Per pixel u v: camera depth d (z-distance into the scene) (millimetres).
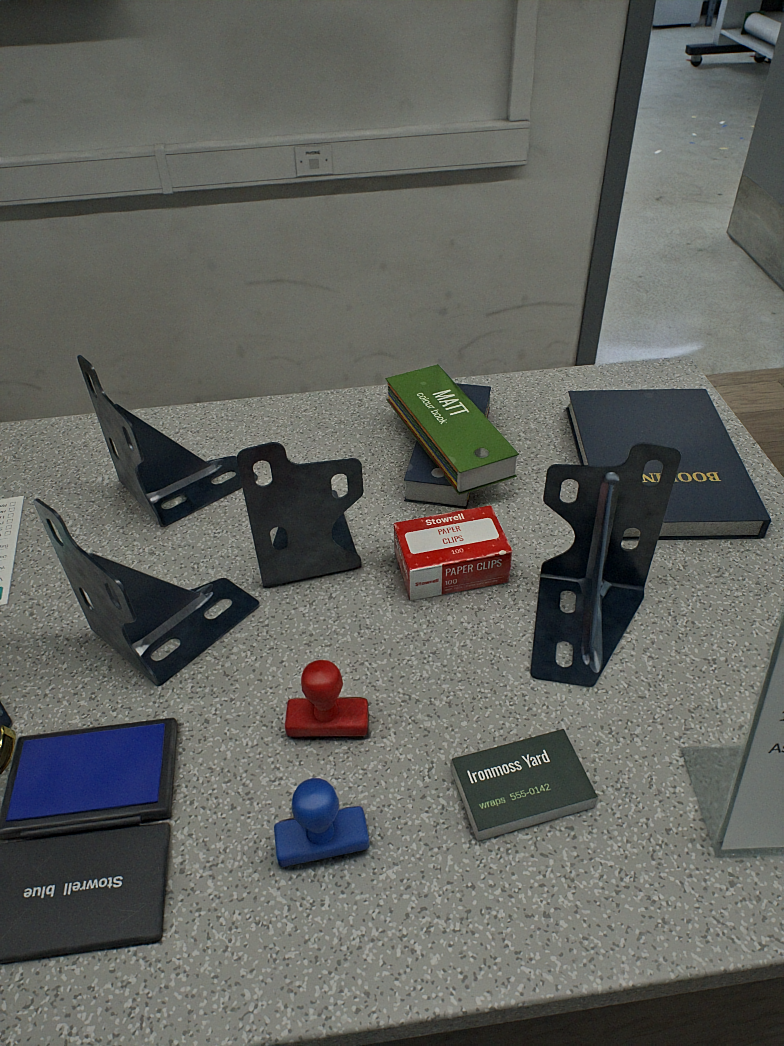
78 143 1800
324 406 890
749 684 604
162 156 1802
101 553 729
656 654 627
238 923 488
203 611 670
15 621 672
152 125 1795
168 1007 455
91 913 487
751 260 3144
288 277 2086
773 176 2931
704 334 2741
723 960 464
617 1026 560
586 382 910
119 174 1818
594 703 596
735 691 600
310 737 581
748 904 487
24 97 1723
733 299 2916
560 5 1736
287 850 502
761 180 3014
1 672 633
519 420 860
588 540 651
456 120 1873
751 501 719
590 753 566
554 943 474
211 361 2226
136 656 604
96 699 612
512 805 524
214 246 2004
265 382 2296
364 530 741
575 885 498
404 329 2236
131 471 736
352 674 622
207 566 713
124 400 2275
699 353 2652
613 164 1980
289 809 541
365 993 457
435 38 1749
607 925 480
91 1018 451
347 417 874
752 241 3116
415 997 455
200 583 698
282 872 510
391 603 674
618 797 541
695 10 5988
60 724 596
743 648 629
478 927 482
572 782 535
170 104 1770
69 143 1797
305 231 2008
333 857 516
